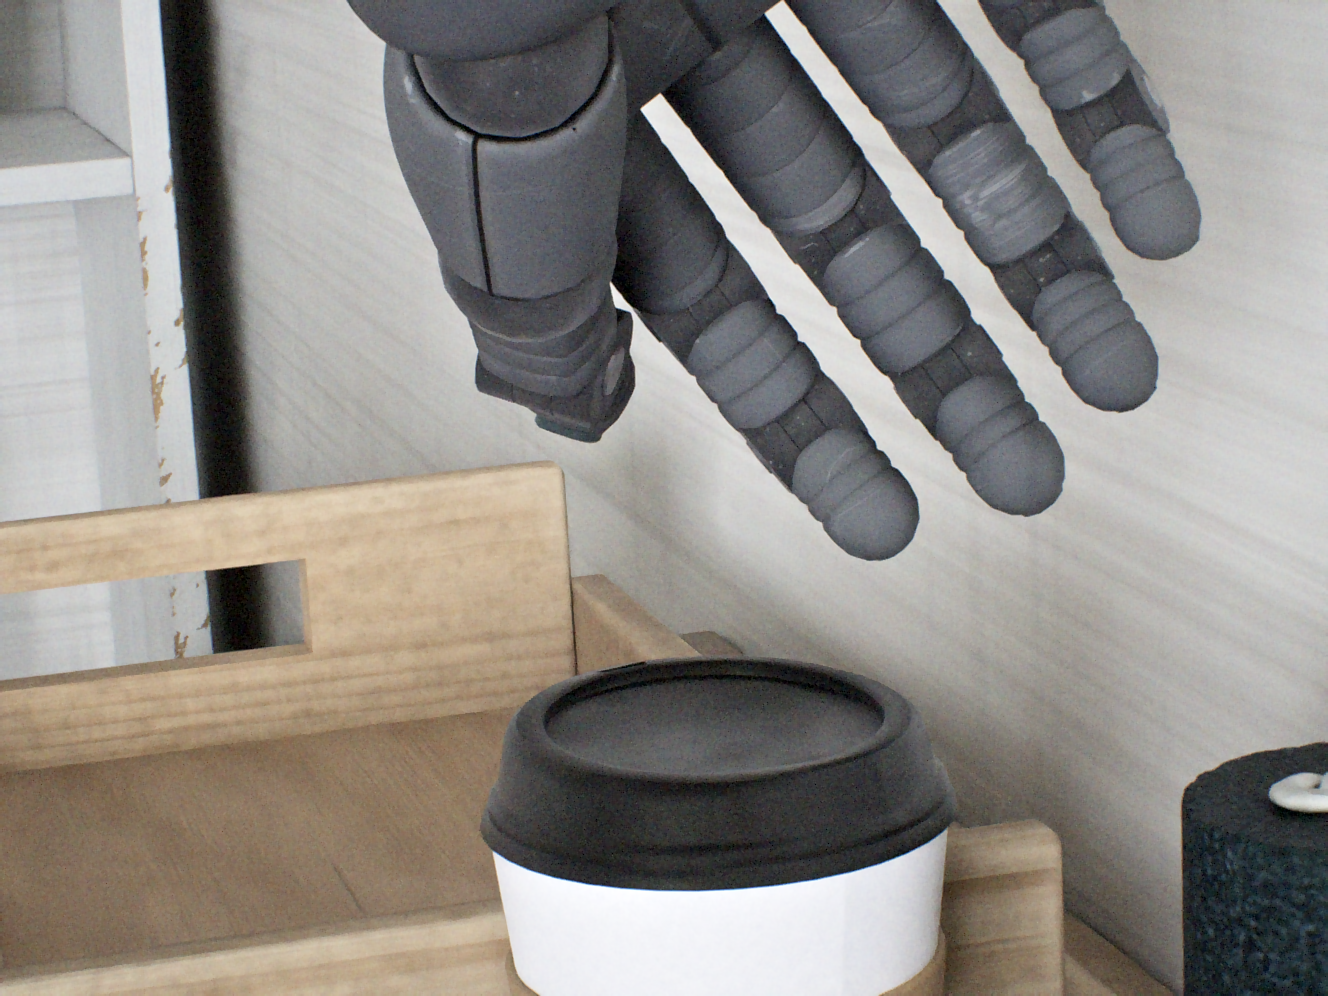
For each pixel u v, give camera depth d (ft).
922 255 1.582
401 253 4.354
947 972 1.775
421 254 4.231
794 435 1.578
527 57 1.246
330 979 1.679
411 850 2.434
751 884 1.454
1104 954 2.215
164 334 5.472
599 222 1.351
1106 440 2.184
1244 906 1.459
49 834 2.513
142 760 2.691
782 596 2.912
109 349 6.043
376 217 4.491
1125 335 1.546
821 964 1.480
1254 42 1.906
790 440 1.578
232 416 6.000
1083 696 2.272
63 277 6.459
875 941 1.493
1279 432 1.935
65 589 6.581
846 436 1.579
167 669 2.707
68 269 6.459
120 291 5.775
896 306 1.574
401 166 1.338
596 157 1.308
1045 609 2.321
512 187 1.298
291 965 1.672
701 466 3.110
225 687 2.718
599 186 1.327
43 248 6.437
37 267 6.441
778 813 1.462
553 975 1.511
